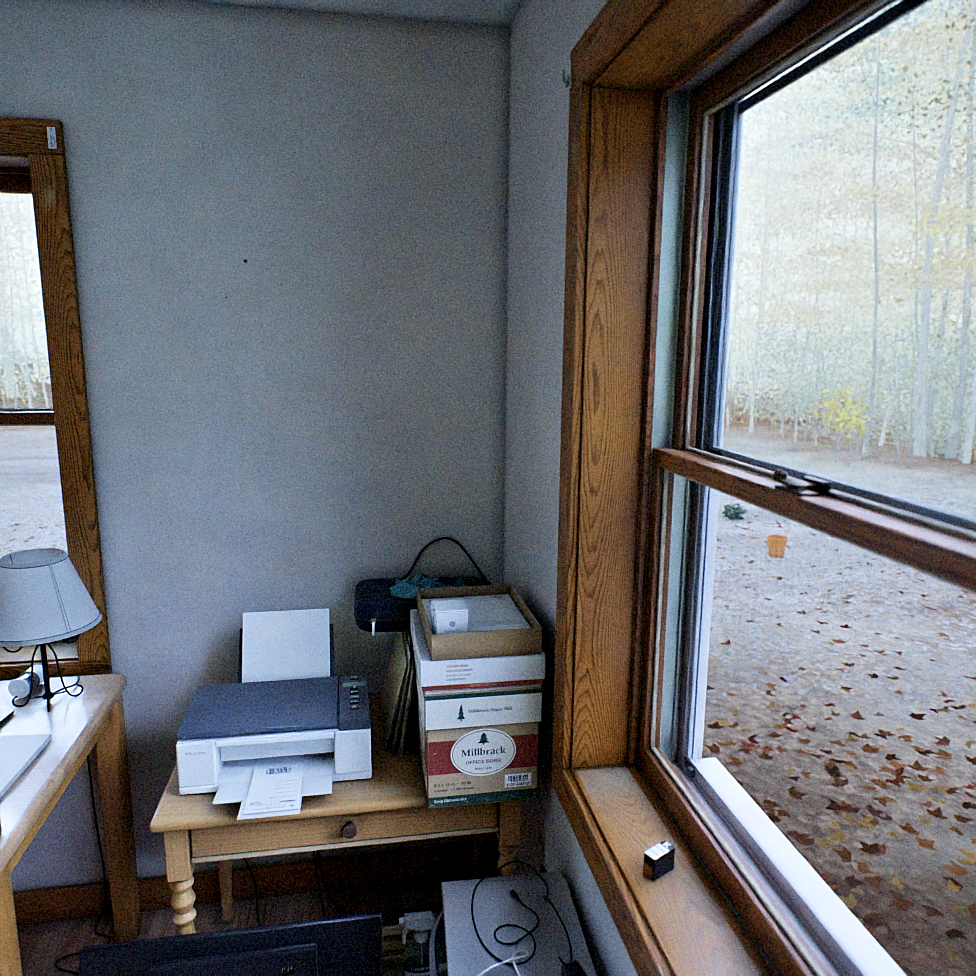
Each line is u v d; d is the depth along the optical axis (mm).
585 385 1342
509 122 1914
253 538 2009
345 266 1922
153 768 2077
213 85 1796
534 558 1756
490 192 1950
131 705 2034
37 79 1732
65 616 1698
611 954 1266
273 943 1605
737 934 1063
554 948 1326
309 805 1582
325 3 1761
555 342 1525
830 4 897
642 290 1328
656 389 1360
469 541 2113
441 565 2112
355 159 1880
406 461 2041
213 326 1894
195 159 1818
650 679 1430
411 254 1945
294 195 1871
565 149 1421
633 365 1351
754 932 1054
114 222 1813
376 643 2121
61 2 1712
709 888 1153
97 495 1921
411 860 2248
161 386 1899
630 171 1287
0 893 1279
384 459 2030
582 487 1377
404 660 1816
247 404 1943
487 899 1443
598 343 1332
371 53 1842
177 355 1892
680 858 1221
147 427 1911
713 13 974
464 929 1368
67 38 1727
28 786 1453
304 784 1608
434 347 1998
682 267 1318
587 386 1343
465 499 2089
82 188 1788
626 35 1060
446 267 1966
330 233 1902
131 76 1763
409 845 2256
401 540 2079
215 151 1822
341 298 1935
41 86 1736
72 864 2087
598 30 1160
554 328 1530
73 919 2102
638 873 1185
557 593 1486
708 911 1106
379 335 1968
